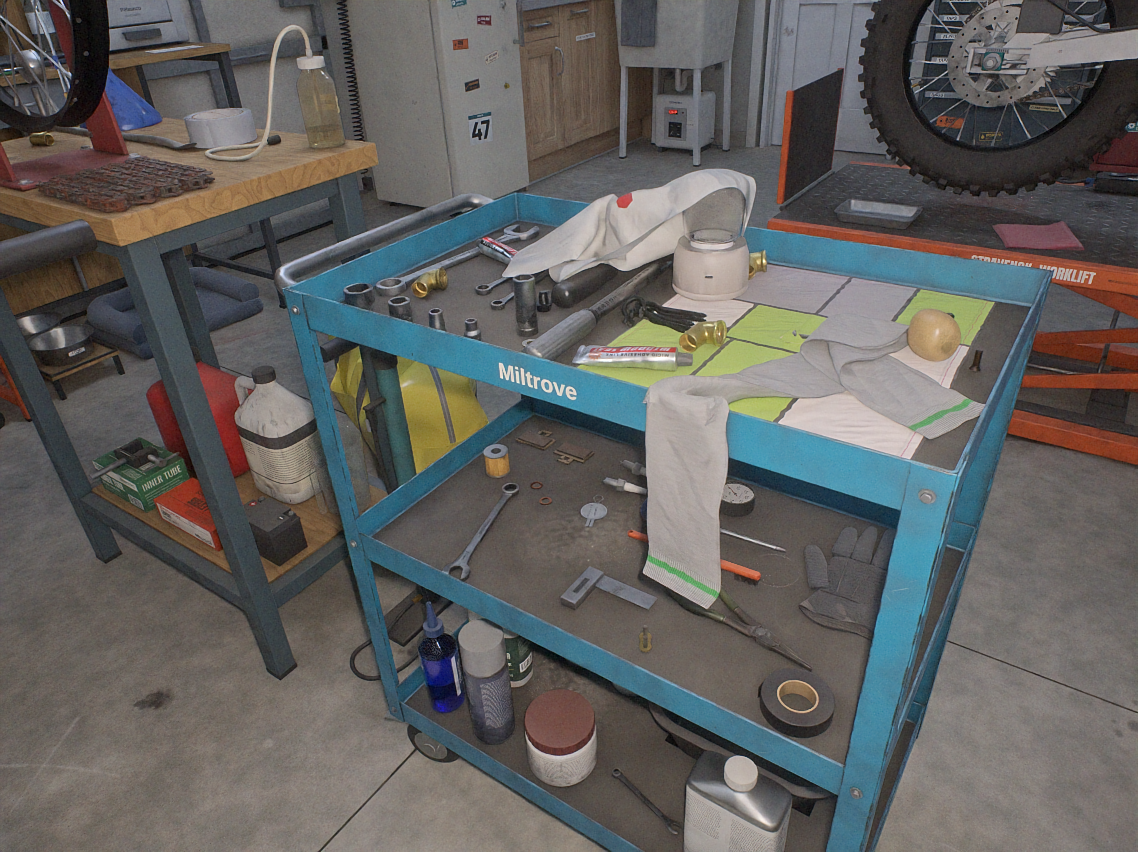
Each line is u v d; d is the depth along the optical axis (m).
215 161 1.263
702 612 0.953
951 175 2.085
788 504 1.132
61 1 1.086
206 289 3.134
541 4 3.955
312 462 1.656
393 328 0.815
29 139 1.432
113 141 1.297
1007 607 1.575
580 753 1.123
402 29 3.586
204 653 1.579
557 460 1.253
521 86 3.997
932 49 3.707
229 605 1.691
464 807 1.270
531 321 0.841
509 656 1.265
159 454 1.723
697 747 1.136
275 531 1.471
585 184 4.377
